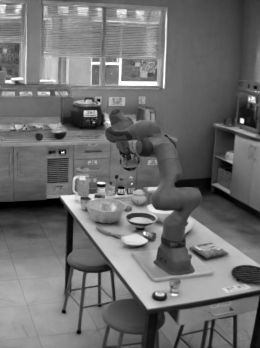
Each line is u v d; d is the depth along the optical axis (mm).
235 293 2055
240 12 6102
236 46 6165
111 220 2891
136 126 2637
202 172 6343
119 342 2326
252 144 5150
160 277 2193
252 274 2204
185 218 2278
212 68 6131
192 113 6165
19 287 3605
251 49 5958
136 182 5526
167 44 5932
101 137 5191
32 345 2862
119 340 2327
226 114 6289
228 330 3001
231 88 6245
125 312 2430
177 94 6072
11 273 3832
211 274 2247
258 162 5043
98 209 3073
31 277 3775
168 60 5969
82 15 5658
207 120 6234
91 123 5323
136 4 5756
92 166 5368
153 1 5800
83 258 3083
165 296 2014
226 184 5947
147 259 2388
